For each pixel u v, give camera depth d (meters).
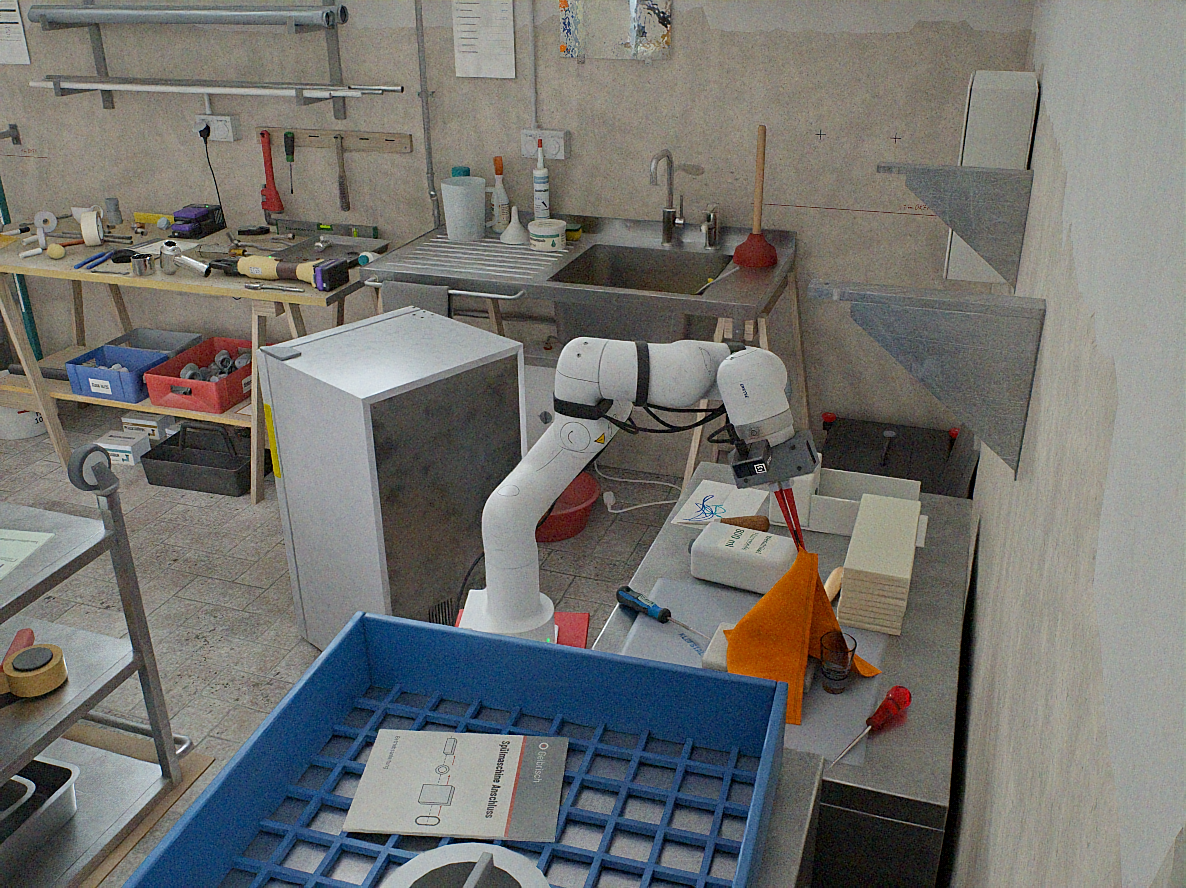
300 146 3.840
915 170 1.786
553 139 3.478
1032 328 1.129
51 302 4.568
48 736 2.094
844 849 1.341
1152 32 0.639
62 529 2.199
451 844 1.067
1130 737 0.429
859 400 3.556
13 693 2.181
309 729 1.158
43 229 3.758
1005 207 1.763
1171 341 0.459
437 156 3.700
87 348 4.337
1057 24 1.675
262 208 3.932
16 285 4.380
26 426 4.233
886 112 3.166
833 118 3.222
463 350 2.644
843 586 1.571
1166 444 0.440
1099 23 0.982
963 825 1.247
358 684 1.261
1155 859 0.361
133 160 4.128
